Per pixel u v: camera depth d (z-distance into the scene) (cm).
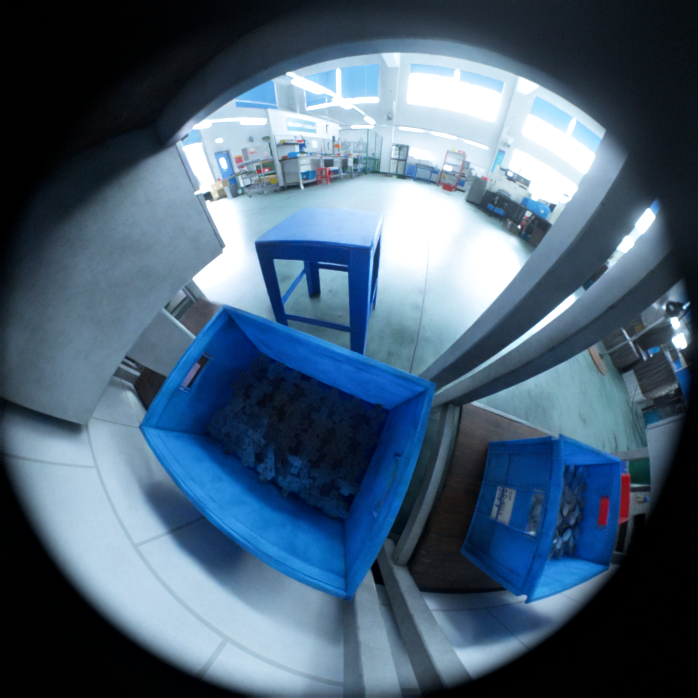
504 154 277.1
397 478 16.3
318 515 24.8
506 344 17.5
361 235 30.5
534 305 11.4
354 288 36.9
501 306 15.9
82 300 8.8
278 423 35.2
